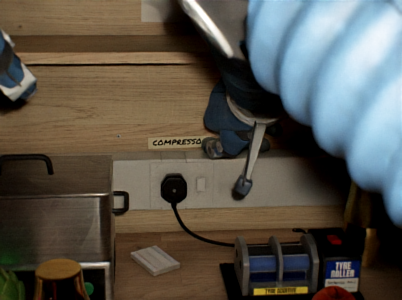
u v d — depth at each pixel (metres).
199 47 1.052
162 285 1.102
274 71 0.308
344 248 1.070
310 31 0.274
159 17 1.159
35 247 0.951
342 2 0.268
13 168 1.028
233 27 0.324
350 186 1.148
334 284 1.054
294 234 1.292
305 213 1.310
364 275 1.143
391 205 0.262
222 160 1.203
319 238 1.103
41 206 0.932
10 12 1.133
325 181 1.236
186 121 1.225
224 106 0.915
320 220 1.318
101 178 0.993
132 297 1.066
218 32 0.332
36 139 1.209
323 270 1.047
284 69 0.289
